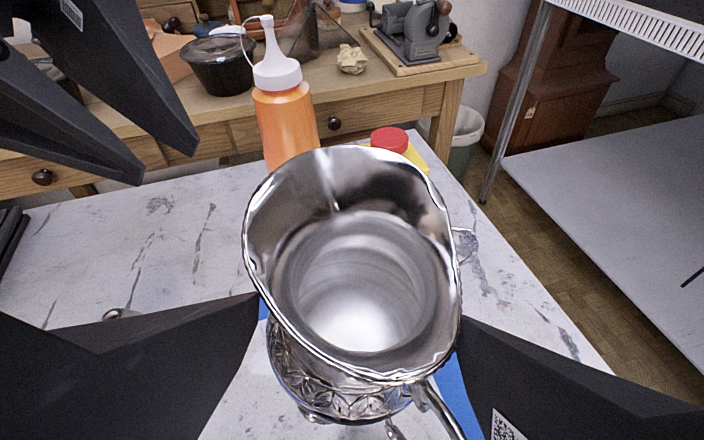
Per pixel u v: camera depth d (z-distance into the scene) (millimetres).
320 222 116
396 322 167
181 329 62
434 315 99
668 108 2002
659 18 671
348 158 116
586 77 1447
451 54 806
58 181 745
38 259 367
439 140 969
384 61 825
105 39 121
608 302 1183
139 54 120
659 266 1008
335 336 167
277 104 289
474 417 245
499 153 1331
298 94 295
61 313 320
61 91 98
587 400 52
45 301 330
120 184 1480
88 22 122
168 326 60
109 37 120
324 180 117
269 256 99
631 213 1155
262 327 301
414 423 244
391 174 114
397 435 121
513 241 1385
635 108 2013
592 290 1217
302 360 116
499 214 1491
